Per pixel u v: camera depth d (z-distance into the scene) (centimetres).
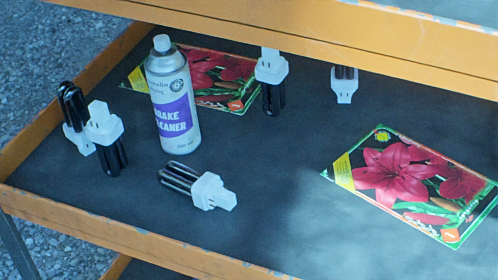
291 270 80.2
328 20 49.9
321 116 98.1
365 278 79.6
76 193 87.7
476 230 84.6
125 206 86.3
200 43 109.6
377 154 93.0
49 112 94.4
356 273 80.1
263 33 52.8
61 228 85.1
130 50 108.6
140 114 98.0
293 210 86.3
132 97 100.5
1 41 201.3
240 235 83.5
